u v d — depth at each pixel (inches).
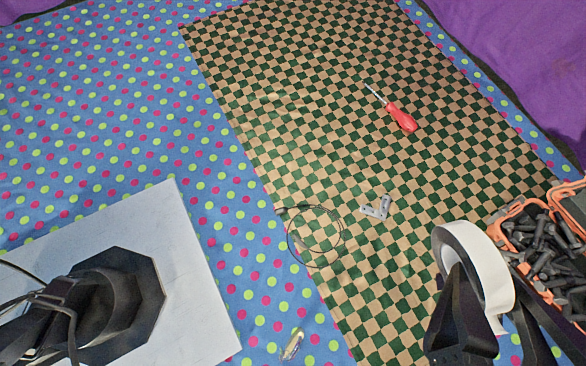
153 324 18.84
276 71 27.40
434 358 6.92
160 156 24.00
